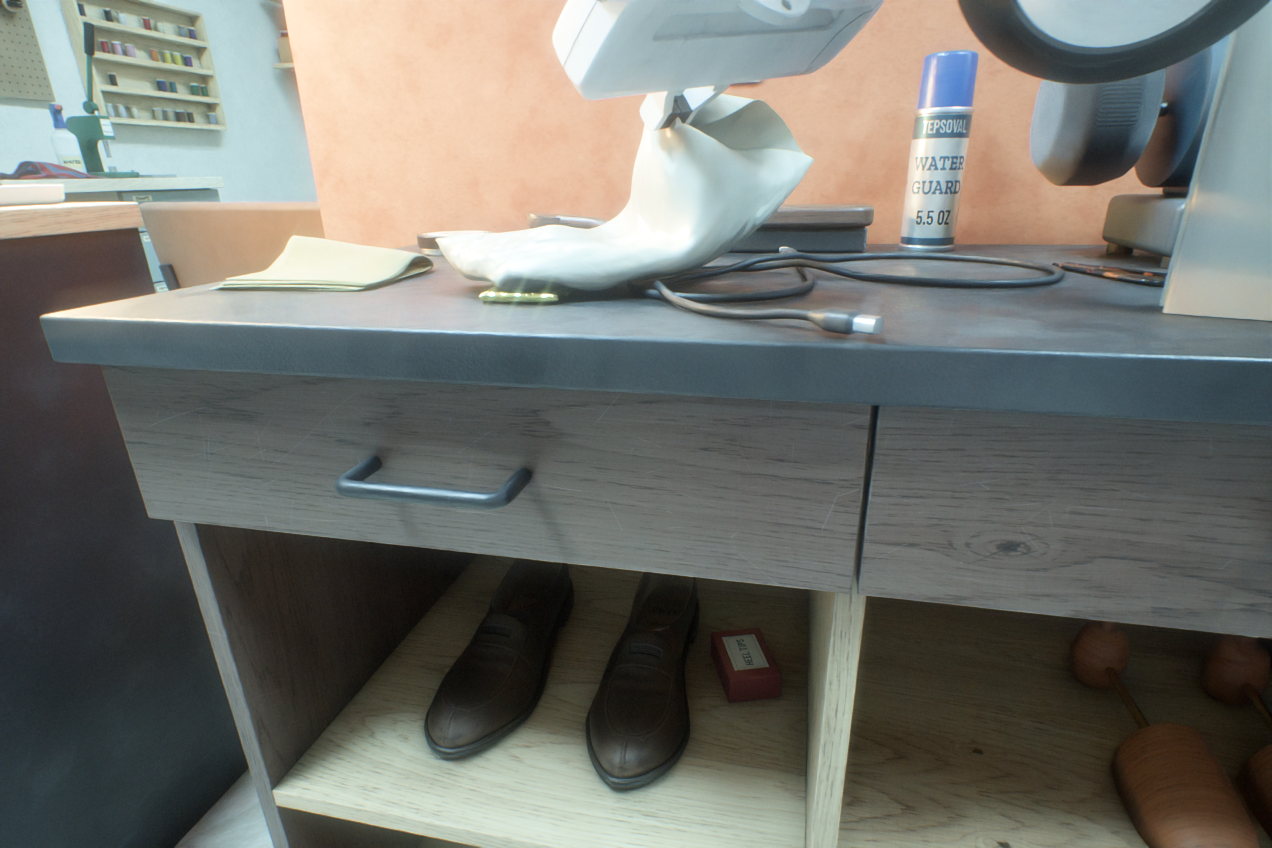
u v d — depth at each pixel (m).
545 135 0.784
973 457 0.349
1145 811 0.556
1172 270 0.386
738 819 0.577
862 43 0.687
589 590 0.896
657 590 0.840
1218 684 0.688
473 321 0.386
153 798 0.957
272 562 0.593
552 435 0.397
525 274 0.430
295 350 0.390
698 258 0.448
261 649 0.587
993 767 0.623
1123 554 0.351
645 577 0.805
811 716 0.600
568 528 0.418
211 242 1.144
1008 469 0.348
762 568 0.399
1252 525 0.332
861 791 0.601
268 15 3.432
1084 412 0.311
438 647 0.792
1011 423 0.339
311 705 0.655
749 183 0.461
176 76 2.951
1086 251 0.649
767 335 0.342
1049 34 0.224
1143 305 0.399
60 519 0.810
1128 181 0.681
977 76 0.676
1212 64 0.490
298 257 0.565
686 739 0.647
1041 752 0.639
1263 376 0.291
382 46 0.787
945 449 0.351
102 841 0.887
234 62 3.251
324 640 0.667
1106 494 0.342
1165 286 0.390
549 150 0.789
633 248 0.443
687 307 0.399
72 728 0.840
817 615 0.615
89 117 2.336
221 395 0.438
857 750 0.644
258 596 0.579
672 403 0.374
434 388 0.402
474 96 0.786
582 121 0.770
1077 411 0.312
